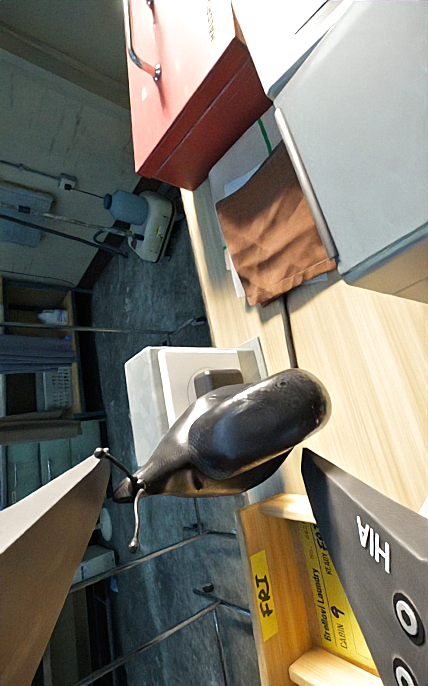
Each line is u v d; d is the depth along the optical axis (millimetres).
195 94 299
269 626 259
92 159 2074
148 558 1509
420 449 222
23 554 72
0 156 1939
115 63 1730
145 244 2086
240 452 100
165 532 2270
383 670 76
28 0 1439
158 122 350
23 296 3473
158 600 2333
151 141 362
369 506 81
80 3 1480
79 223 1847
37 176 2116
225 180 364
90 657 2963
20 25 1513
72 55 1661
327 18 158
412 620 65
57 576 86
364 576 81
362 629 83
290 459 308
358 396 257
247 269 331
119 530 2898
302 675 249
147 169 388
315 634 278
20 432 1260
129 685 2691
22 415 1312
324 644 268
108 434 3138
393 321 237
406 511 79
